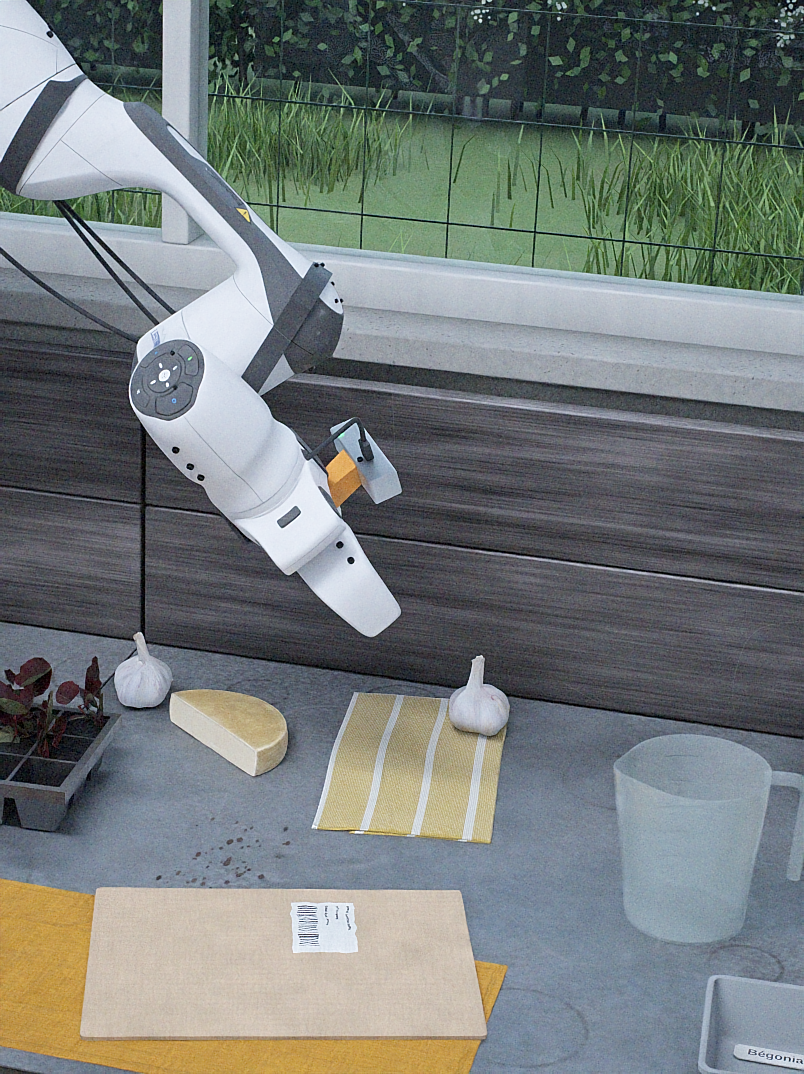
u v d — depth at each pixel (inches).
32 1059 61.71
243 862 72.42
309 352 70.71
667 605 82.47
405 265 84.54
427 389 82.62
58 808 73.26
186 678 85.47
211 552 86.32
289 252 70.83
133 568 87.41
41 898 69.69
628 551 82.10
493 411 81.48
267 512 70.46
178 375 67.69
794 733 83.02
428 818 75.61
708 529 81.05
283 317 69.85
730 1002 63.75
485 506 82.87
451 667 85.53
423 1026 63.78
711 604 82.03
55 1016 63.65
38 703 78.35
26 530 87.99
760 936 69.62
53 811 73.14
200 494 85.57
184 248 85.94
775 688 82.57
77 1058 61.78
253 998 64.72
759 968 67.86
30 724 75.19
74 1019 63.55
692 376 79.52
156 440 68.57
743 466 79.90
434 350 81.55
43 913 68.86
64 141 68.82
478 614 84.47
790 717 82.83
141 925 68.18
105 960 66.26
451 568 84.08
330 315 70.69
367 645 86.08
